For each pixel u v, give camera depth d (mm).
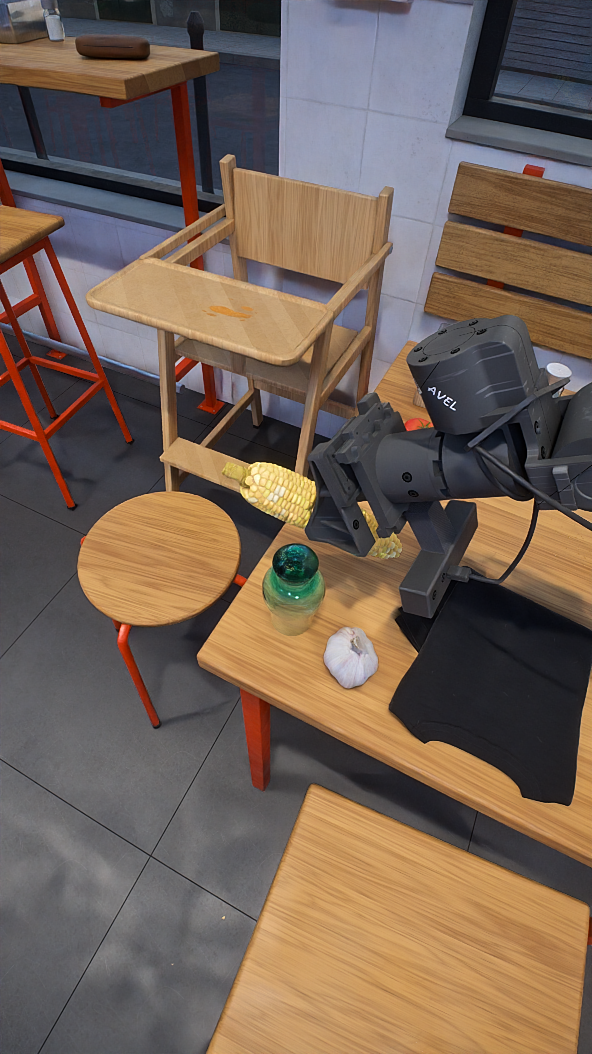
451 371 304
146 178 3431
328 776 1151
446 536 434
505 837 1084
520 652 536
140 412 1902
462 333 319
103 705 1231
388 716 509
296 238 1186
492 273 1166
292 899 636
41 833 1057
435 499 388
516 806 461
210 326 892
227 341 852
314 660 544
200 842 1061
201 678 1283
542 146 991
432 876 656
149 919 974
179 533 1002
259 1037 552
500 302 1204
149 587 924
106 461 1739
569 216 1020
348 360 1204
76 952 935
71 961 926
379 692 524
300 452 1173
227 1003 572
